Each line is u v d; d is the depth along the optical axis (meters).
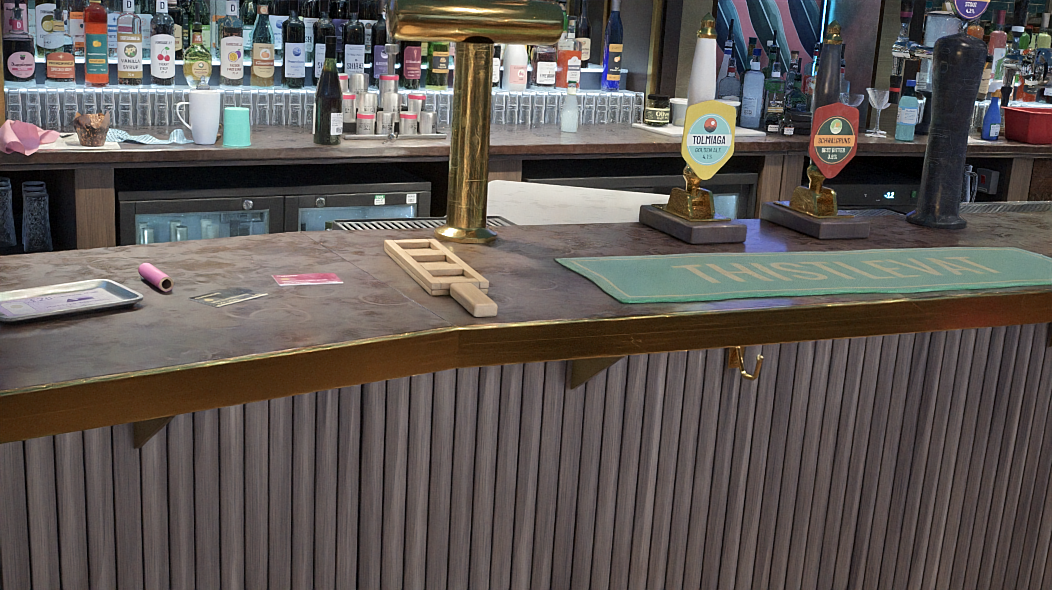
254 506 1.679
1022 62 2.384
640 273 1.780
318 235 1.913
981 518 2.324
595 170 4.017
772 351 2.016
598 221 2.826
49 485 1.498
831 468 2.140
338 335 1.404
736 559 2.107
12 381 1.190
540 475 1.903
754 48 4.457
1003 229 2.328
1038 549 2.419
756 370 1.924
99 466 1.529
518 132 3.950
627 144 3.854
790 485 2.107
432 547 1.856
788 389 2.051
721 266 1.856
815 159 2.142
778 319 1.650
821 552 2.188
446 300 1.582
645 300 1.628
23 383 1.187
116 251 1.733
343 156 3.417
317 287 1.606
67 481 1.510
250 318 1.449
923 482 2.246
